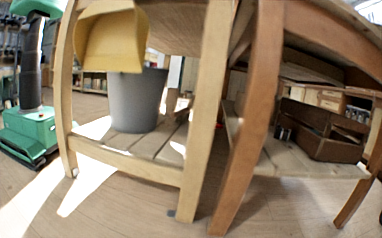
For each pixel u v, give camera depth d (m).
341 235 0.304
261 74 0.290
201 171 0.409
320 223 0.417
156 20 0.525
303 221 0.455
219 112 1.705
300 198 0.612
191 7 0.383
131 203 0.517
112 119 0.599
